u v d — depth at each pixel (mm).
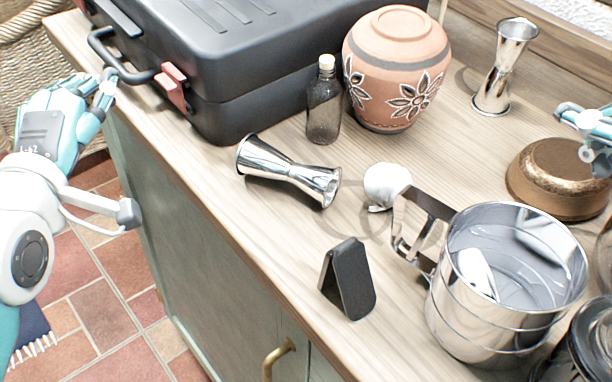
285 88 600
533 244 448
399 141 617
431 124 638
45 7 1195
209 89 543
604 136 262
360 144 612
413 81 538
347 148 607
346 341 450
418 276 495
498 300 446
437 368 437
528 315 370
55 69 1327
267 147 545
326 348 456
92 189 1765
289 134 621
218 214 539
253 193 558
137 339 1419
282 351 604
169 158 590
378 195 522
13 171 369
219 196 554
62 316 1460
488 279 443
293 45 568
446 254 396
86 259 1582
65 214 370
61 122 393
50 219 365
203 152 597
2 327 325
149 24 579
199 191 558
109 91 422
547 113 655
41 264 349
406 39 532
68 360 1379
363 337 453
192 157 591
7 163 369
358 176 578
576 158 543
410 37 531
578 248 405
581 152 293
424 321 464
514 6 730
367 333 455
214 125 578
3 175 357
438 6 818
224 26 547
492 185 574
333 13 578
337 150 605
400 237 491
